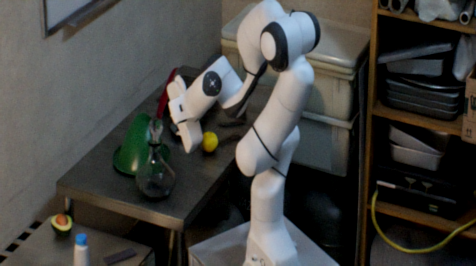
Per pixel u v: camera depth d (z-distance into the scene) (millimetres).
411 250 4480
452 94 4299
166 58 4552
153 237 4651
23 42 3458
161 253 4759
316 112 4654
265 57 2935
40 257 3422
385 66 4542
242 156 3057
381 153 4696
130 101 4272
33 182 3633
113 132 3940
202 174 3704
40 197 3691
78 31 3794
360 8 4808
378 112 4396
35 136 3606
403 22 4728
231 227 4208
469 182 4759
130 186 3606
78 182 3611
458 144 4723
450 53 4683
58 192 3616
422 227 4999
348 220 4743
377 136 4571
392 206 4541
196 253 3288
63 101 3757
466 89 4127
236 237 3378
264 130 3050
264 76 4702
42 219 3655
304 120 4682
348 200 4776
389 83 4381
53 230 3563
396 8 4227
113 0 3904
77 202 3955
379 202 4565
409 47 4326
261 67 3121
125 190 3581
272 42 2898
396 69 4372
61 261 3409
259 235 3190
